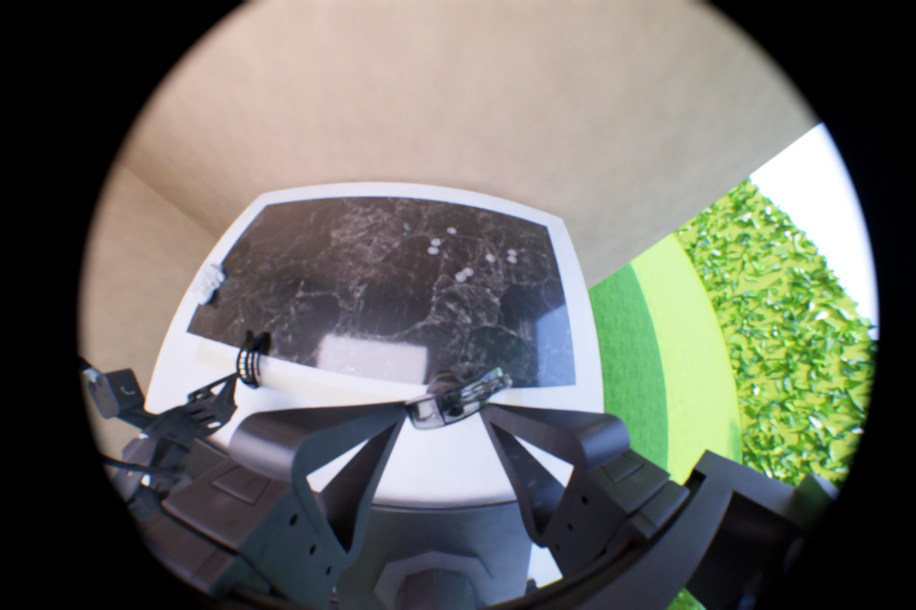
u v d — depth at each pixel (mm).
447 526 161
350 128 262
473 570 126
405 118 272
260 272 248
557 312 393
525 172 442
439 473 228
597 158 338
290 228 305
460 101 242
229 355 174
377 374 262
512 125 300
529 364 331
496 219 466
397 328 297
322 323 262
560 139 315
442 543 147
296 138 226
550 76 164
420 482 215
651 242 596
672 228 475
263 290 240
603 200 478
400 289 324
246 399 166
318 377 232
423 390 274
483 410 89
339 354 255
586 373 357
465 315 336
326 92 149
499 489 235
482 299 357
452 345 310
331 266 303
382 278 322
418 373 280
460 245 396
